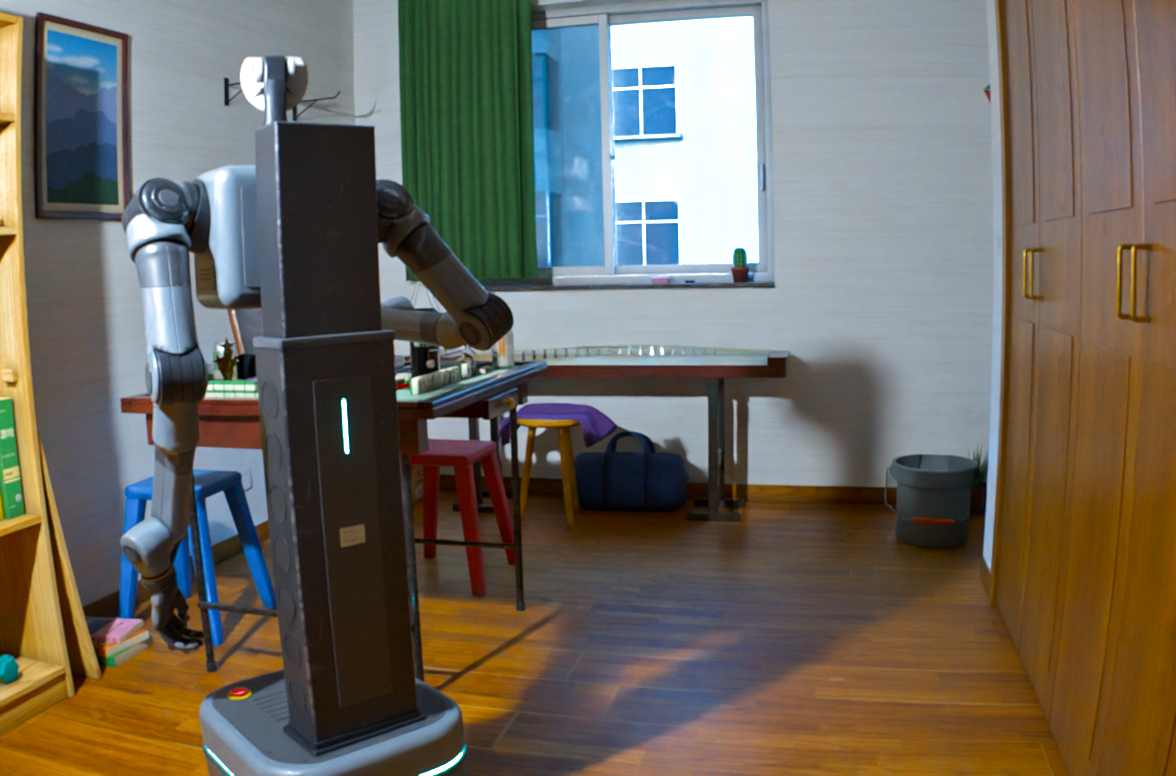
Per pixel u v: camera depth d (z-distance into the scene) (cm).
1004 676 232.6
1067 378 199.3
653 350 425.9
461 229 429.3
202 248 158.2
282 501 153.9
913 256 392.7
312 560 154.6
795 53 392.5
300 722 161.1
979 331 390.1
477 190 423.5
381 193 178.1
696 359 390.4
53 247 262.4
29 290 253.6
